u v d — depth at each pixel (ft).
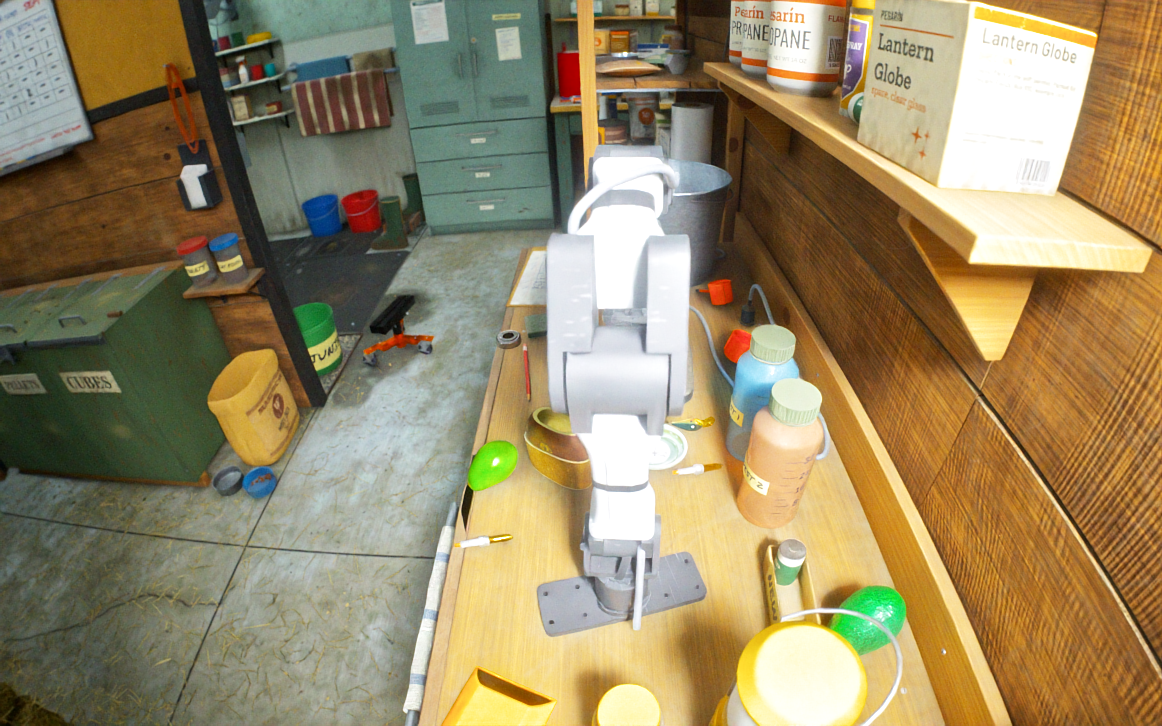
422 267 11.181
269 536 5.679
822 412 2.844
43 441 5.695
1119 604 0.941
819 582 2.058
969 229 0.897
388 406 7.549
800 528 2.286
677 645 1.891
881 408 2.314
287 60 11.035
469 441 6.934
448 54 9.944
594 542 1.771
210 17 9.261
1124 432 0.983
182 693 4.044
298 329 6.909
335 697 4.207
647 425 1.238
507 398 3.101
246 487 6.218
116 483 6.273
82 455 5.829
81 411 5.312
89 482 6.264
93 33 4.178
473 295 10.058
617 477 1.447
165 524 5.740
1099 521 1.047
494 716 1.631
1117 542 0.979
